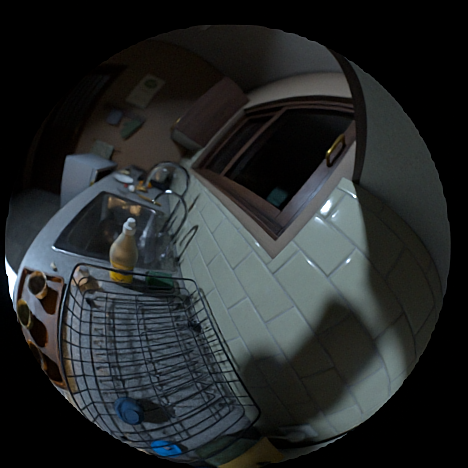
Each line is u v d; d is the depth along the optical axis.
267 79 0.448
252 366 0.186
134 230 0.202
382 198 0.088
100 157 0.662
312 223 0.190
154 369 0.154
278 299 0.204
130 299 0.252
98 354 0.092
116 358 0.116
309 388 0.091
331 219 0.164
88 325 0.117
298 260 0.197
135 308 0.245
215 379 0.208
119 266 0.218
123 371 0.104
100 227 0.449
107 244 0.435
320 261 0.168
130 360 0.136
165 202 0.903
